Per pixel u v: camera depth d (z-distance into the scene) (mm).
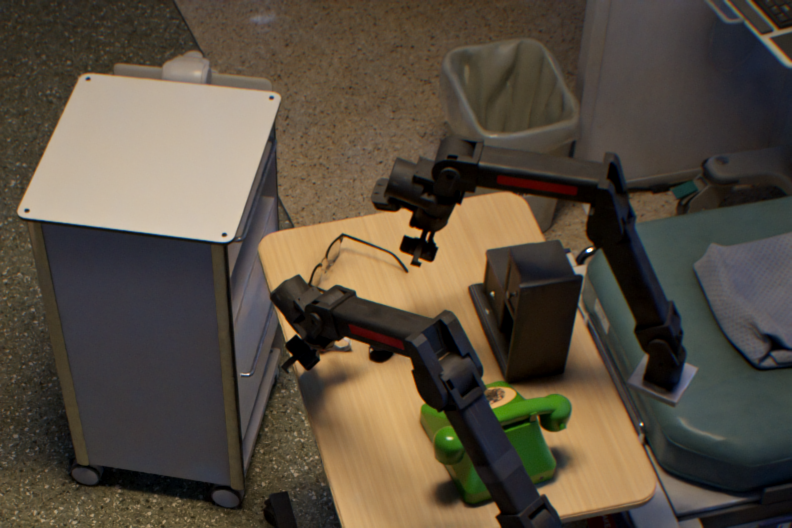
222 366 3204
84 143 3100
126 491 3666
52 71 4653
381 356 2698
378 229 2894
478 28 4639
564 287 2474
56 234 3017
